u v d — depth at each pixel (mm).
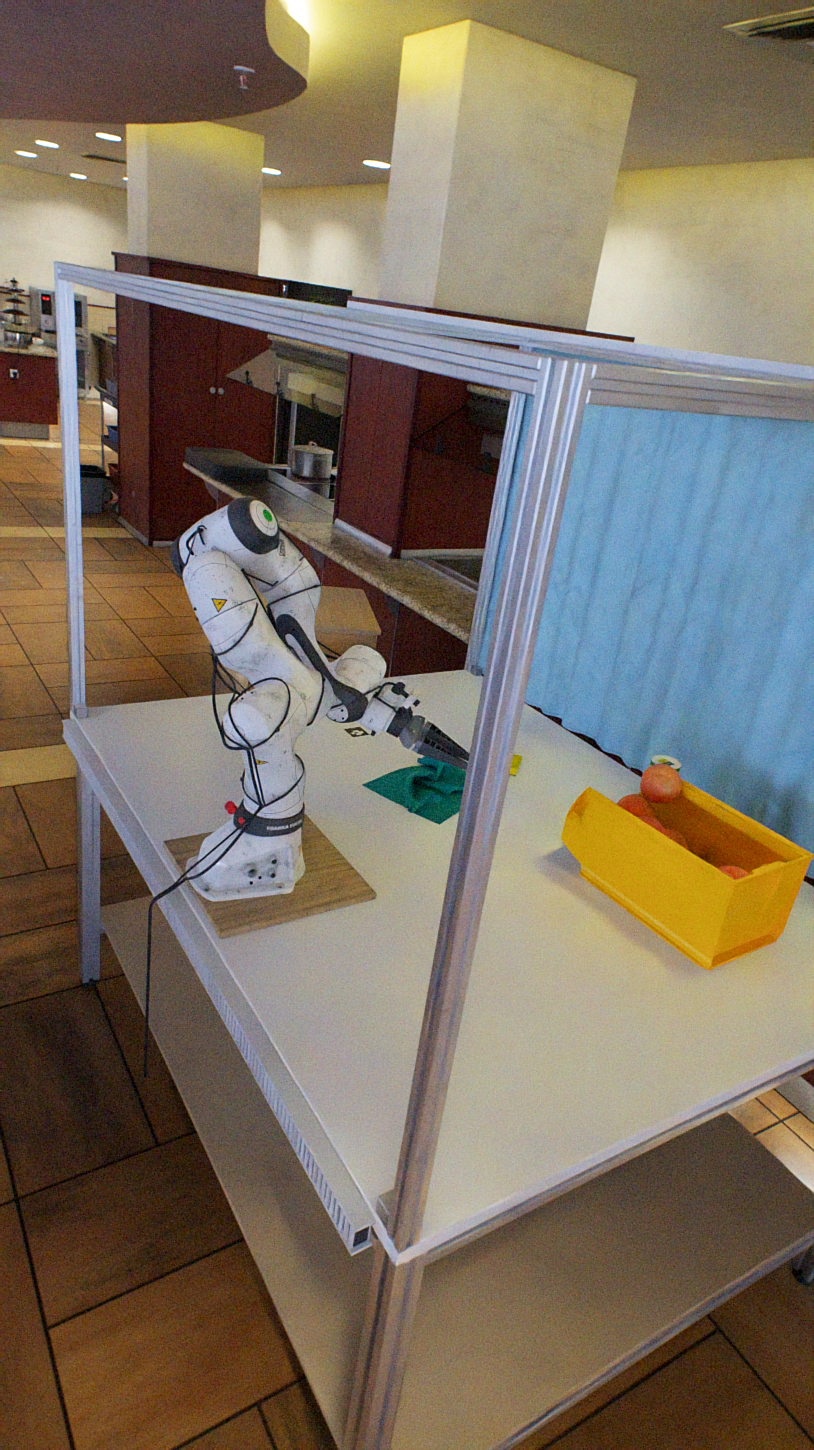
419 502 3900
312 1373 1563
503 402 3619
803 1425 1838
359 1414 1294
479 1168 1224
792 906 1763
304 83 3633
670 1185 1998
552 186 3691
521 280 3791
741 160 4981
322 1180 1195
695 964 1691
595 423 2410
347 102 4938
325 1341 1611
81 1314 1833
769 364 1304
